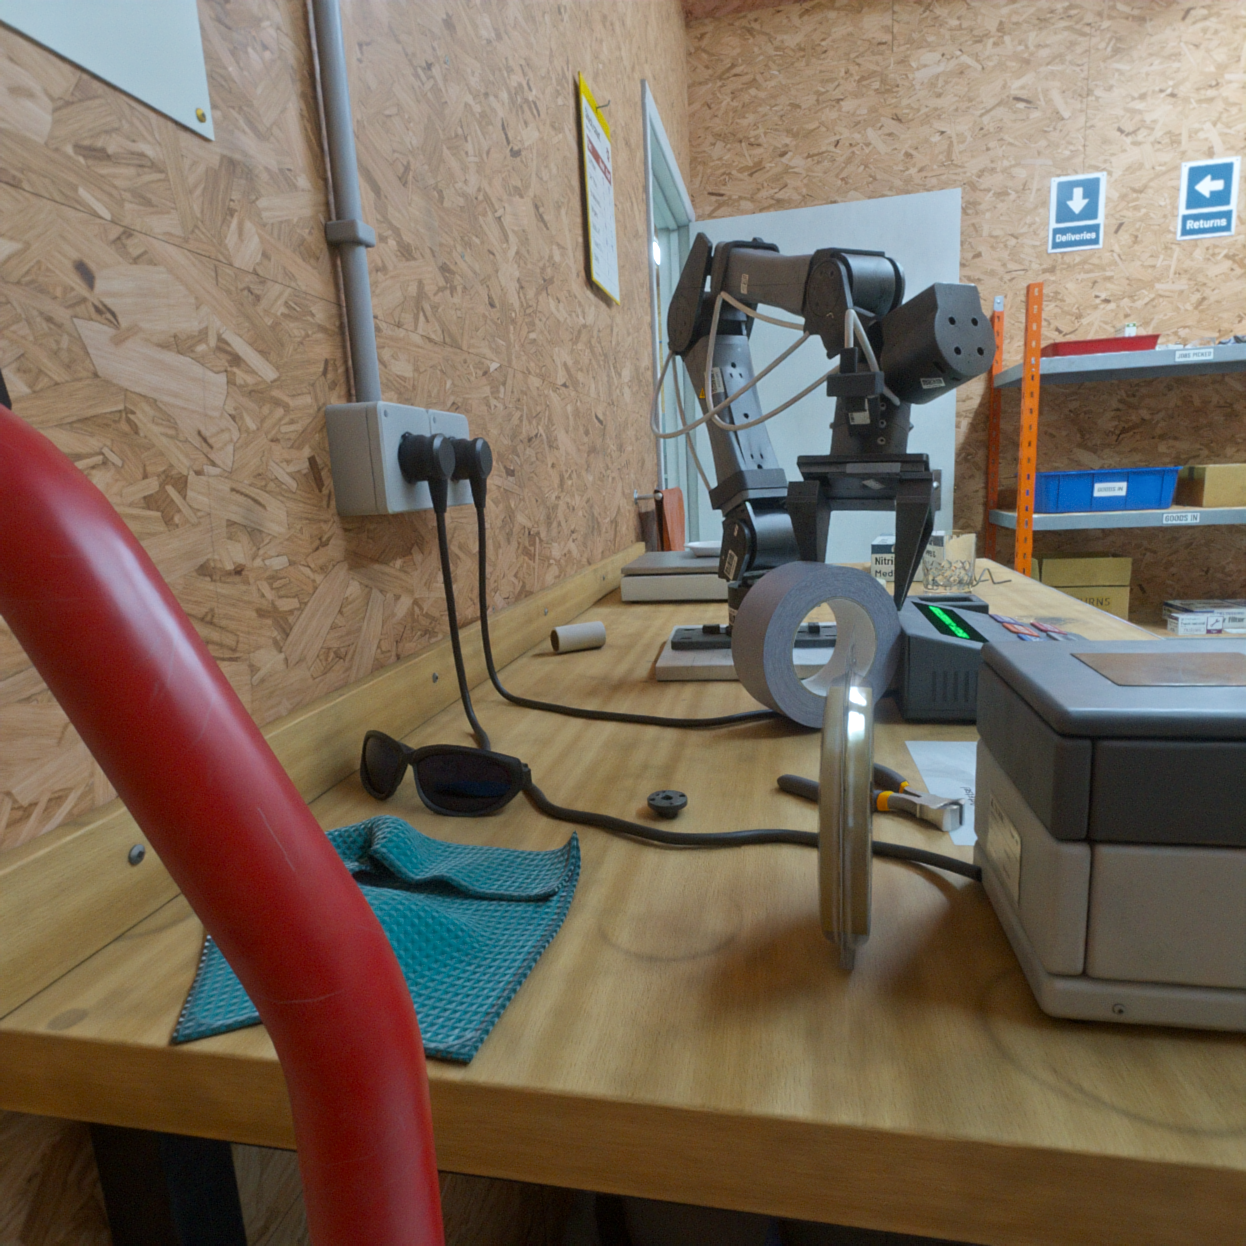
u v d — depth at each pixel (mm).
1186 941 269
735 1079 270
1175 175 2602
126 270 412
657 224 2834
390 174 690
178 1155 362
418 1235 150
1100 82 2593
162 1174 356
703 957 339
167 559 437
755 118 2813
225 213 486
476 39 888
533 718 693
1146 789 262
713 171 2873
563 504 1208
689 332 857
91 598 131
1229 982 268
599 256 1399
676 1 2578
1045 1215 242
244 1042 301
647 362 1955
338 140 579
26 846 344
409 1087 146
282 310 540
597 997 316
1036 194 2689
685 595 1259
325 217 591
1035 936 290
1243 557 2779
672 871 414
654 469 2037
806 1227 544
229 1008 318
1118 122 2604
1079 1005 280
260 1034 305
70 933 351
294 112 556
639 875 411
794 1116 254
